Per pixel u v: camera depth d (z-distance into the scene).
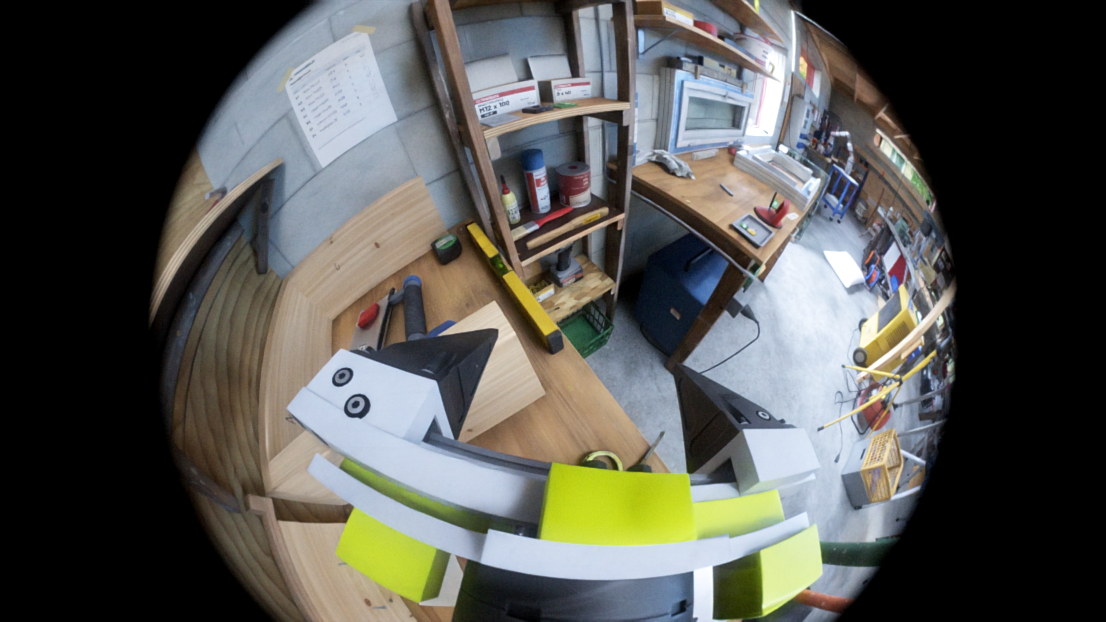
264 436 0.174
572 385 0.387
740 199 0.622
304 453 0.166
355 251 0.472
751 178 0.714
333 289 0.490
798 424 0.921
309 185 0.320
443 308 0.499
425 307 0.508
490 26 0.261
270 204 0.237
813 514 0.590
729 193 0.630
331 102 0.216
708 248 0.915
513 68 0.376
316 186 0.336
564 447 0.340
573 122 0.601
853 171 1.687
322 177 0.334
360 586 0.151
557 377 0.397
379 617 0.120
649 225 1.234
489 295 0.501
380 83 0.260
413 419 0.054
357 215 0.436
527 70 0.409
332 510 0.258
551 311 0.950
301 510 0.186
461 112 0.298
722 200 0.617
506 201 0.645
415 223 0.531
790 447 0.055
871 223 1.642
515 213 0.688
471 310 0.487
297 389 0.303
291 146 0.217
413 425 0.054
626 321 1.418
